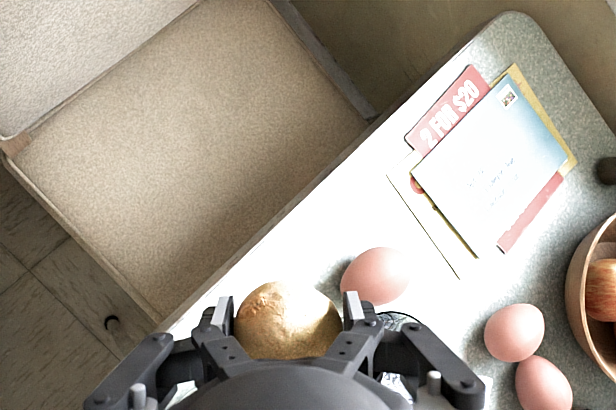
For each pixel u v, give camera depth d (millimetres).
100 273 1253
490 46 728
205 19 871
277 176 907
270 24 909
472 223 696
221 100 878
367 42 1134
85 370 1233
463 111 704
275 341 270
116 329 1092
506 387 711
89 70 675
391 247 622
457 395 203
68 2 512
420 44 1025
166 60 846
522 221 727
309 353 278
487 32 727
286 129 910
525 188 726
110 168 809
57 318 1219
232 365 207
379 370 254
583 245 703
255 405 150
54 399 1209
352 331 249
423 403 209
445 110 695
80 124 802
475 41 720
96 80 821
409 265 614
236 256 629
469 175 698
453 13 916
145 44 848
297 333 272
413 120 683
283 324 270
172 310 837
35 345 1202
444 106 694
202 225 859
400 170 671
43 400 1202
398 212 669
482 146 707
